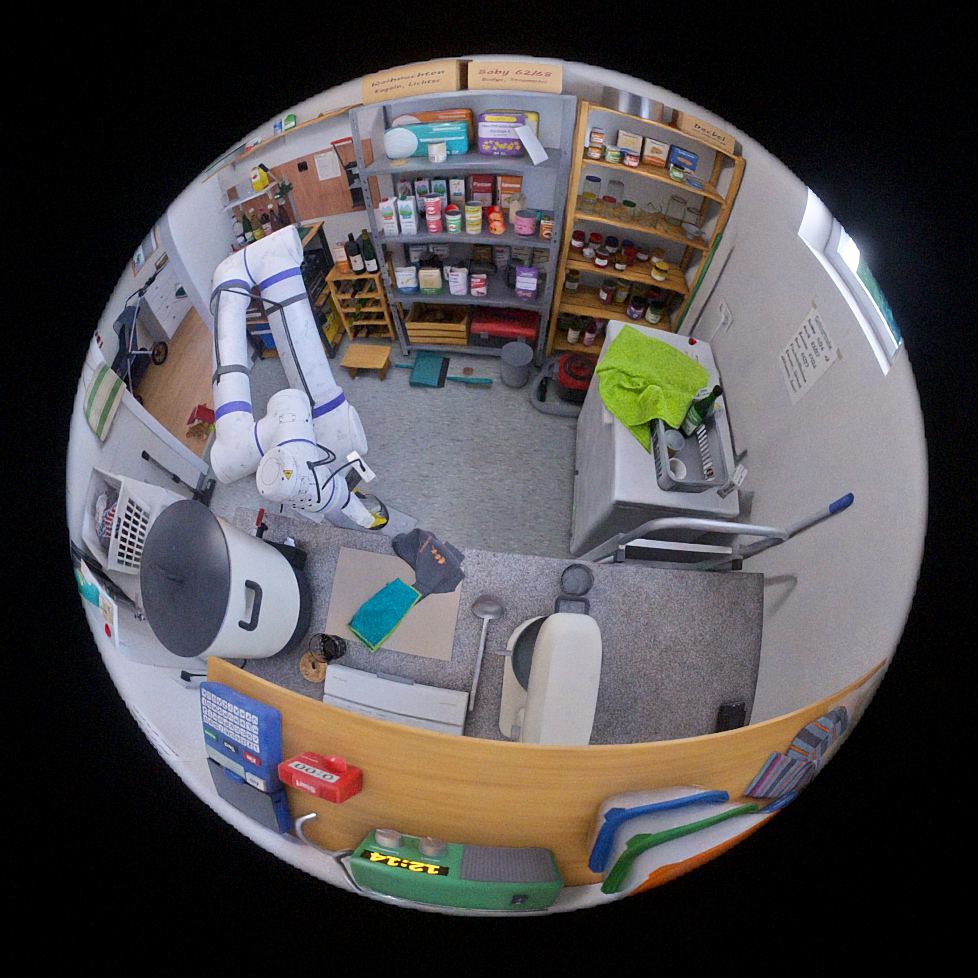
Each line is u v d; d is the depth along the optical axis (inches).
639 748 12.34
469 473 83.03
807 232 25.42
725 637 37.60
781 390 39.40
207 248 57.71
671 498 45.50
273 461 23.93
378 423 87.67
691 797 8.98
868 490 22.07
